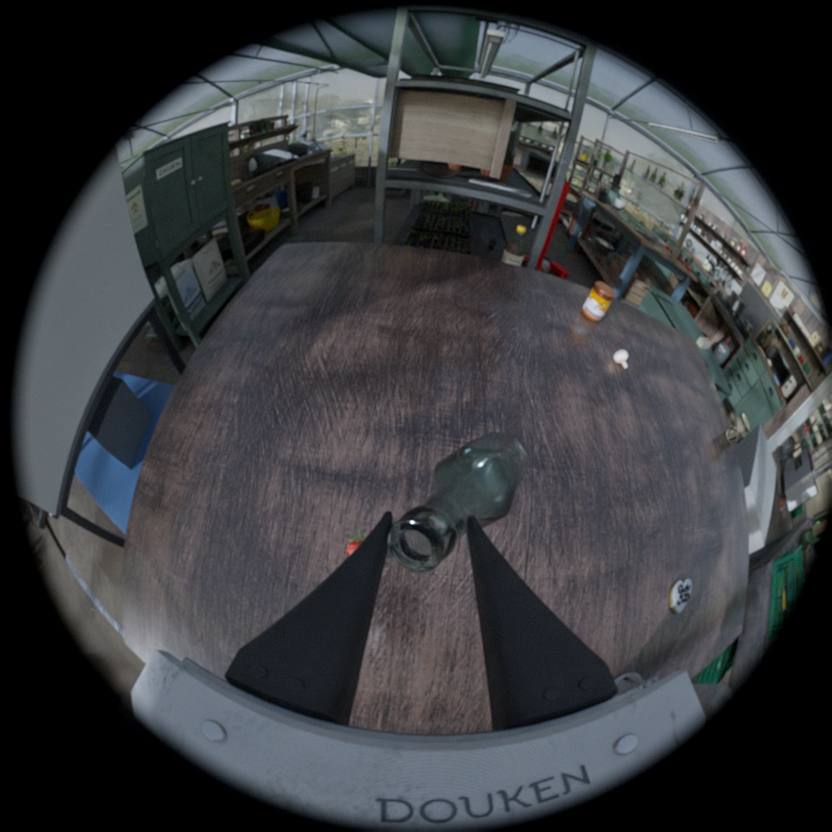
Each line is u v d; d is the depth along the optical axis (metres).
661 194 4.537
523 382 0.587
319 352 0.575
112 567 0.682
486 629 0.075
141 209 0.521
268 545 0.376
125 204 0.260
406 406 0.528
